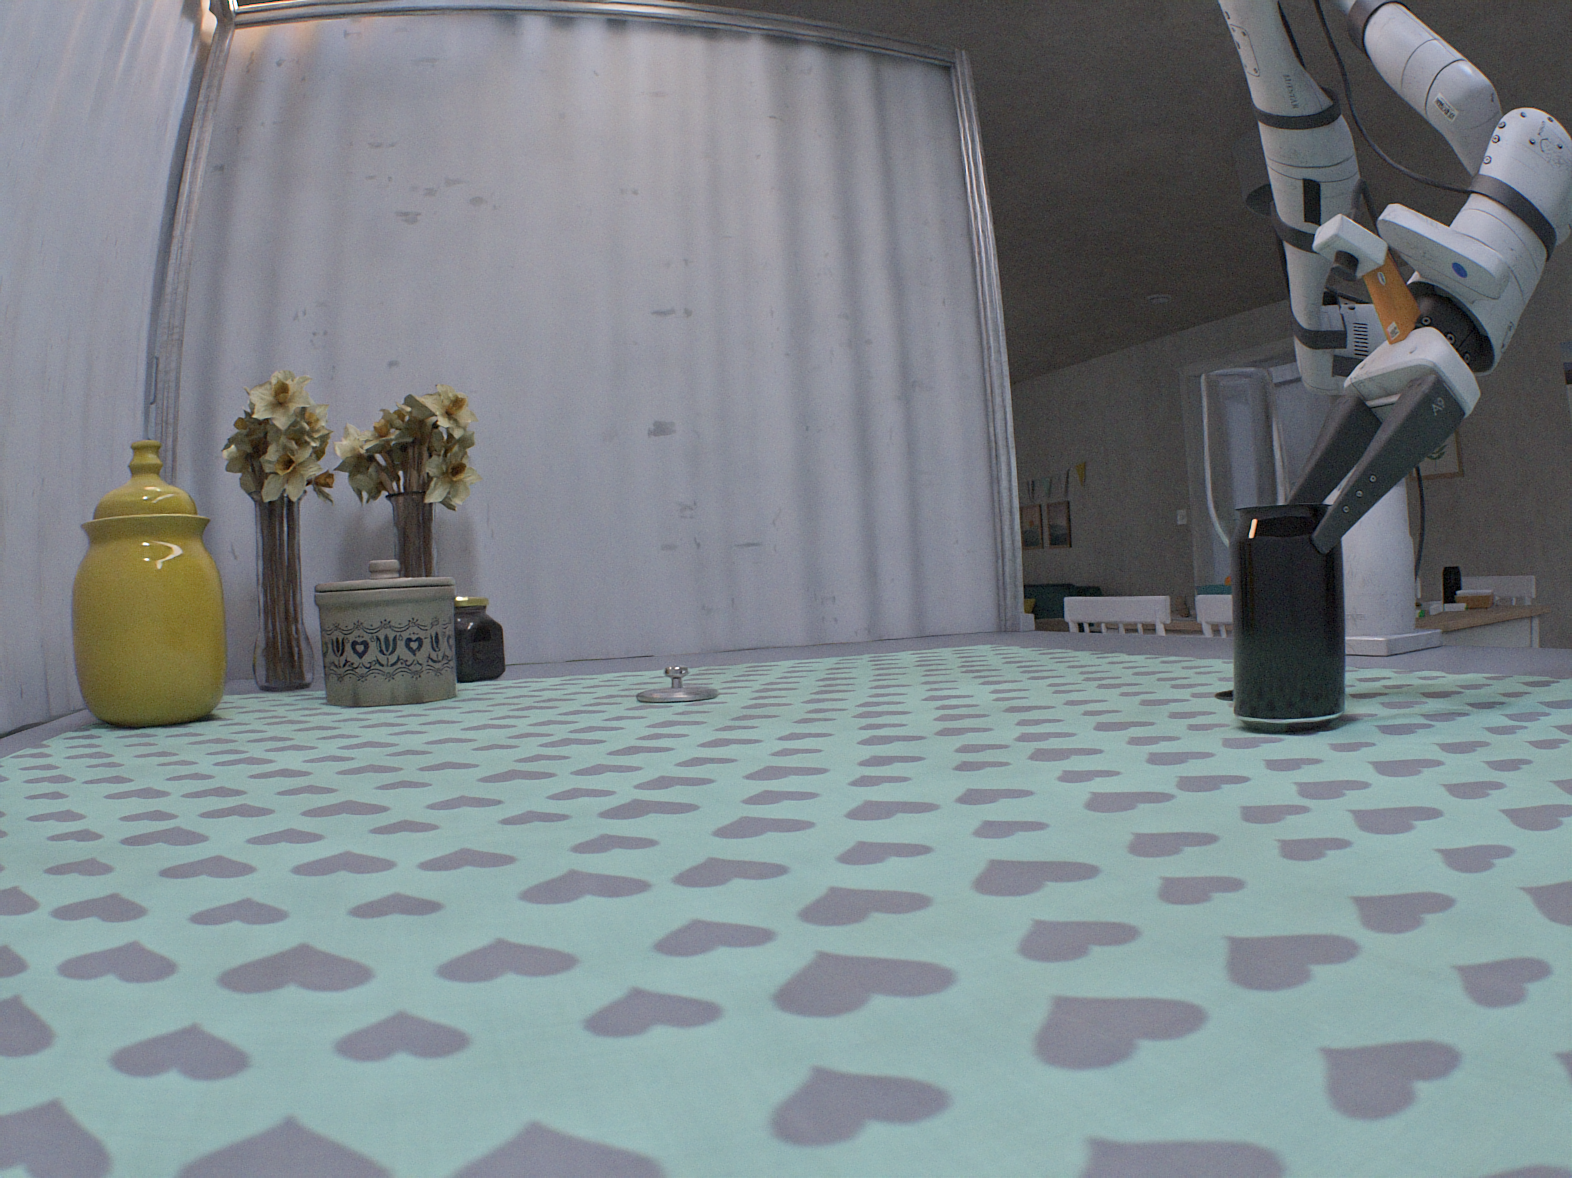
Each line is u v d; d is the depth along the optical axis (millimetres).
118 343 951
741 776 466
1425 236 411
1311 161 680
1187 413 5521
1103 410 6298
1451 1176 90
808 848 329
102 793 407
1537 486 3261
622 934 247
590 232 1378
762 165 1466
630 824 374
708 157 1440
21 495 681
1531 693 471
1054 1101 146
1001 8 2102
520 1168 131
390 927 248
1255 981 180
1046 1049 166
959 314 1582
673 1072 168
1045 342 5893
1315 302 790
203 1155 118
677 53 1417
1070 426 6656
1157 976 192
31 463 692
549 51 1346
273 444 972
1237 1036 157
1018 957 215
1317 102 641
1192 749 449
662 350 1413
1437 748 373
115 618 644
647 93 1402
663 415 1414
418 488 1161
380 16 1232
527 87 1340
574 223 1377
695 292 1433
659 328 1412
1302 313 807
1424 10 1669
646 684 958
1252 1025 160
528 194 1344
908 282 1564
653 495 1411
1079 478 6581
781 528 1475
